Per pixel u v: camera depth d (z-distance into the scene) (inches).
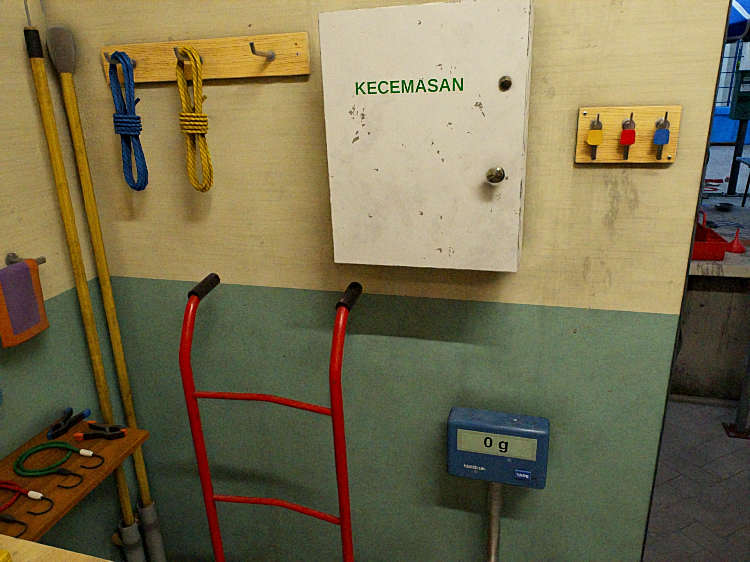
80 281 53.63
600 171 42.29
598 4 38.73
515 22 35.24
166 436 65.13
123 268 58.54
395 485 57.96
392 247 42.72
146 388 63.44
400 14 37.00
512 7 35.01
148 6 48.08
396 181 40.89
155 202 54.64
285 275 53.23
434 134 38.98
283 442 60.34
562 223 44.36
